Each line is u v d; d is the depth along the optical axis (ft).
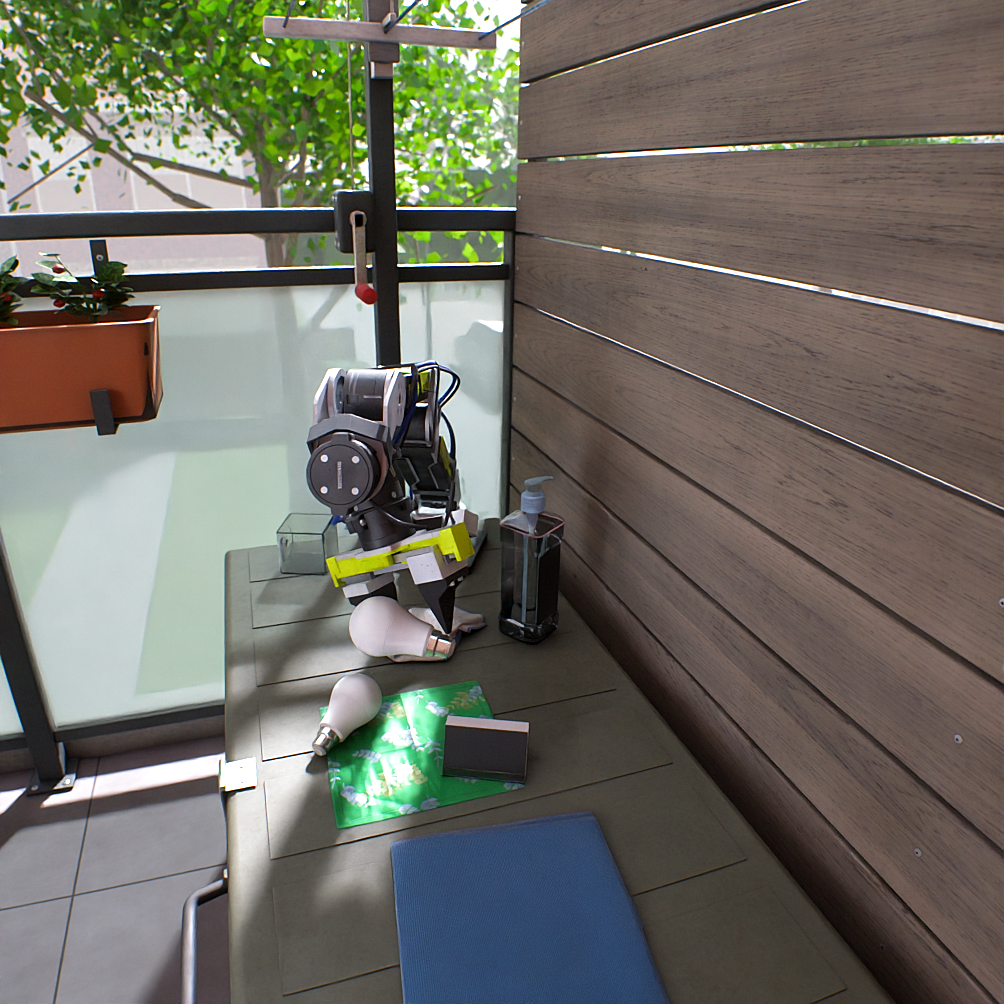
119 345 3.488
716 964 1.998
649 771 2.704
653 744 2.831
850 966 1.990
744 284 2.516
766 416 2.489
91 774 4.982
